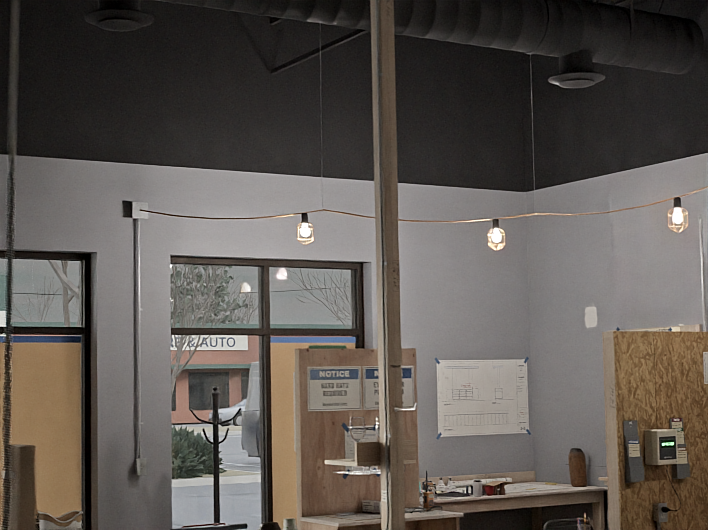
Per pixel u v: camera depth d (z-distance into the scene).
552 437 10.874
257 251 9.920
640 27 8.047
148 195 9.510
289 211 10.089
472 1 7.405
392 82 6.334
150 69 9.604
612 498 7.981
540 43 7.733
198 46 9.818
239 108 9.948
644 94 10.061
